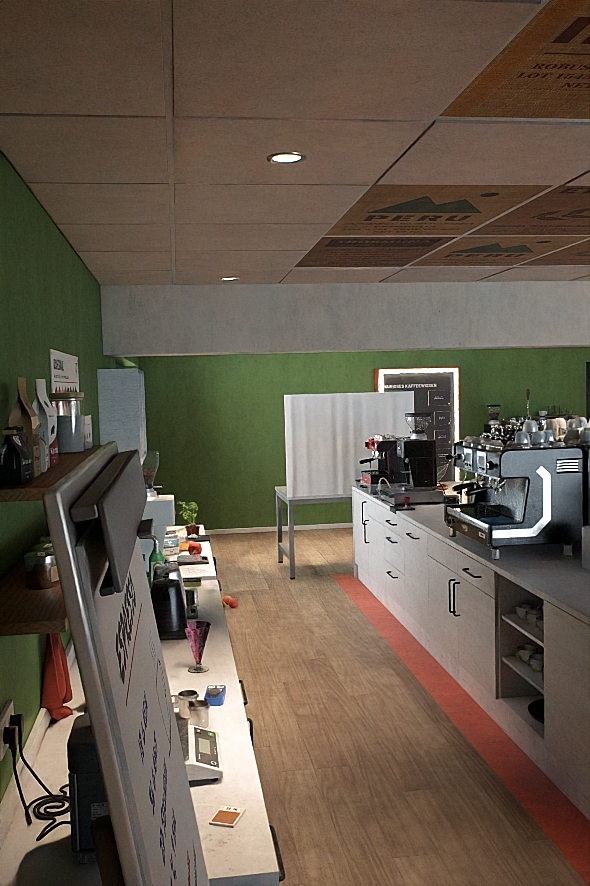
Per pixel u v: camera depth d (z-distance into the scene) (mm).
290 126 1995
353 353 10792
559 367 11189
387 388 10711
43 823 1897
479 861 3259
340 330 5152
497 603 4456
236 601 7069
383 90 1768
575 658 3550
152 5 1348
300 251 3863
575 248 4062
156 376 10467
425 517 6037
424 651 5817
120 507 882
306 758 4199
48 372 2822
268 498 10762
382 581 6951
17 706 2112
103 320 4953
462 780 3924
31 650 2330
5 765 1951
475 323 5267
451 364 10981
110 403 4576
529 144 2203
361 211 3054
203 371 10543
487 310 5272
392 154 2263
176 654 3077
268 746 4351
